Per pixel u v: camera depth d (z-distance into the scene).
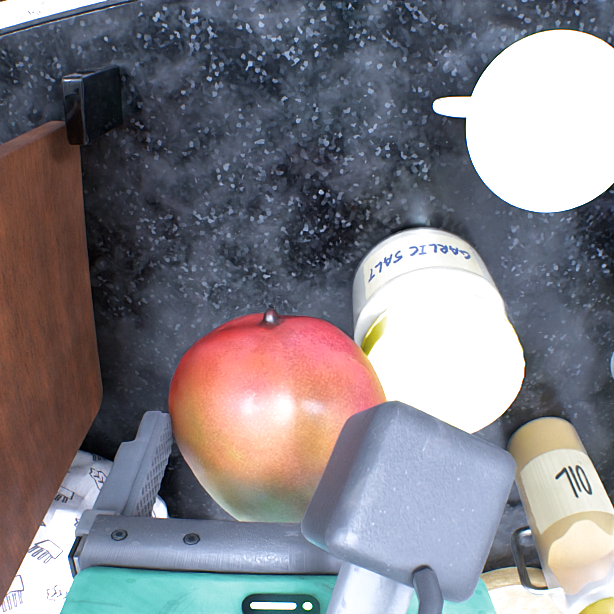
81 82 0.271
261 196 0.359
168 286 0.394
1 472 0.280
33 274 0.302
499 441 0.455
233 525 0.157
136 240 0.377
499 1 0.293
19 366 0.295
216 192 0.358
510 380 0.295
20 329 0.293
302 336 0.235
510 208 0.355
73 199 0.345
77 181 0.347
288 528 0.157
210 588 0.133
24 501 0.309
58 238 0.330
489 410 0.306
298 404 0.217
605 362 0.412
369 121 0.332
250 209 0.363
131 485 0.188
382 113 0.329
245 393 0.219
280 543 0.151
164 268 0.387
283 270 0.384
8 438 0.287
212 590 0.133
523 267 0.376
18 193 0.273
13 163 0.264
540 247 0.368
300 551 0.148
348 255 0.377
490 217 0.359
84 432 0.405
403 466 0.076
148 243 0.378
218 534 0.153
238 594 0.132
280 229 0.369
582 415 0.439
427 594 0.067
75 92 0.273
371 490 0.074
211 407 0.224
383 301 0.329
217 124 0.336
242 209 0.363
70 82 0.271
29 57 0.316
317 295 0.393
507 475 0.078
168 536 0.150
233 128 0.337
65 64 0.319
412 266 0.312
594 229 0.359
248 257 0.380
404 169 0.346
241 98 0.328
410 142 0.337
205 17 0.304
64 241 0.339
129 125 0.337
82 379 0.394
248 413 0.218
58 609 0.358
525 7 0.293
